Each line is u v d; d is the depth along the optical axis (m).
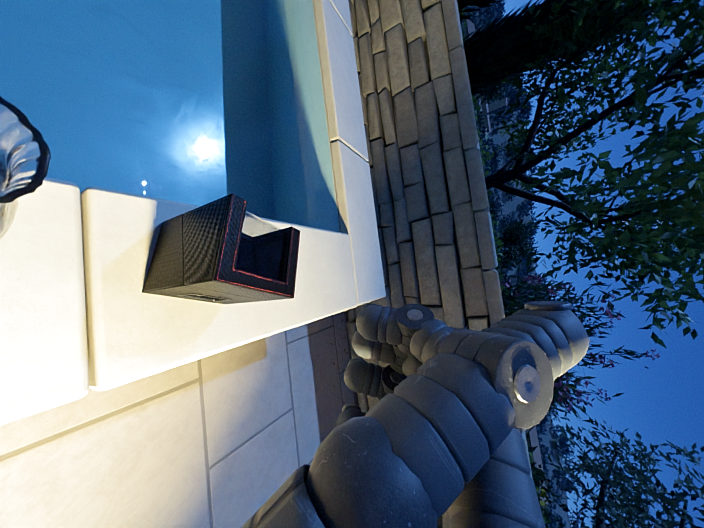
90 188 0.305
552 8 4.060
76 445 0.602
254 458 0.993
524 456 0.054
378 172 1.593
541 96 4.220
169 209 0.376
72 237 0.285
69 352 0.271
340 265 0.772
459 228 1.371
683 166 1.846
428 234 1.448
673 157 1.845
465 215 1.355
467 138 1.331
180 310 0.370
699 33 2.772
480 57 5.040
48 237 0.270
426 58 1.511
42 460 0.556
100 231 0.306
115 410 0.670
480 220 1.301
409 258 1.498
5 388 0.234
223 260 0.269
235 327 0.442
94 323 0.293
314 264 0.661
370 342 0.109
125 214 0.329
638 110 2.332
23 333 0.247
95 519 0.612
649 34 2.402
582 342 0.058
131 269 0.327
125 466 0.670
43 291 0.261
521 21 4.605
